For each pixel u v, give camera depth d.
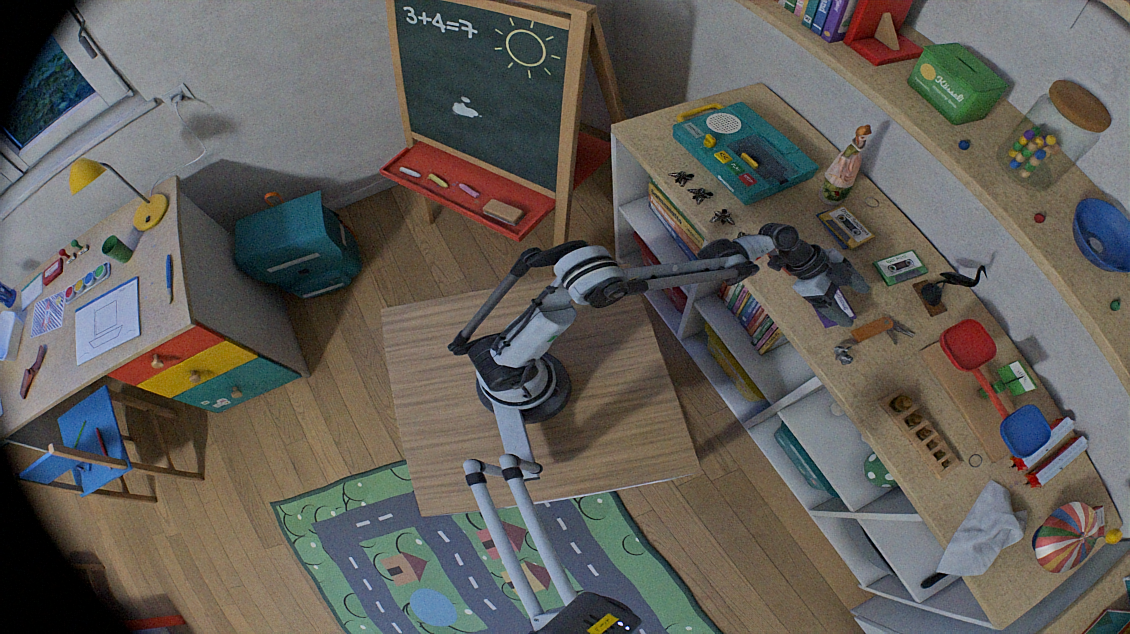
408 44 1.284
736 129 1.168
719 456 1.668
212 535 1.451
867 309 1.036
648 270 0.733
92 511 1.403
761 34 1.204
